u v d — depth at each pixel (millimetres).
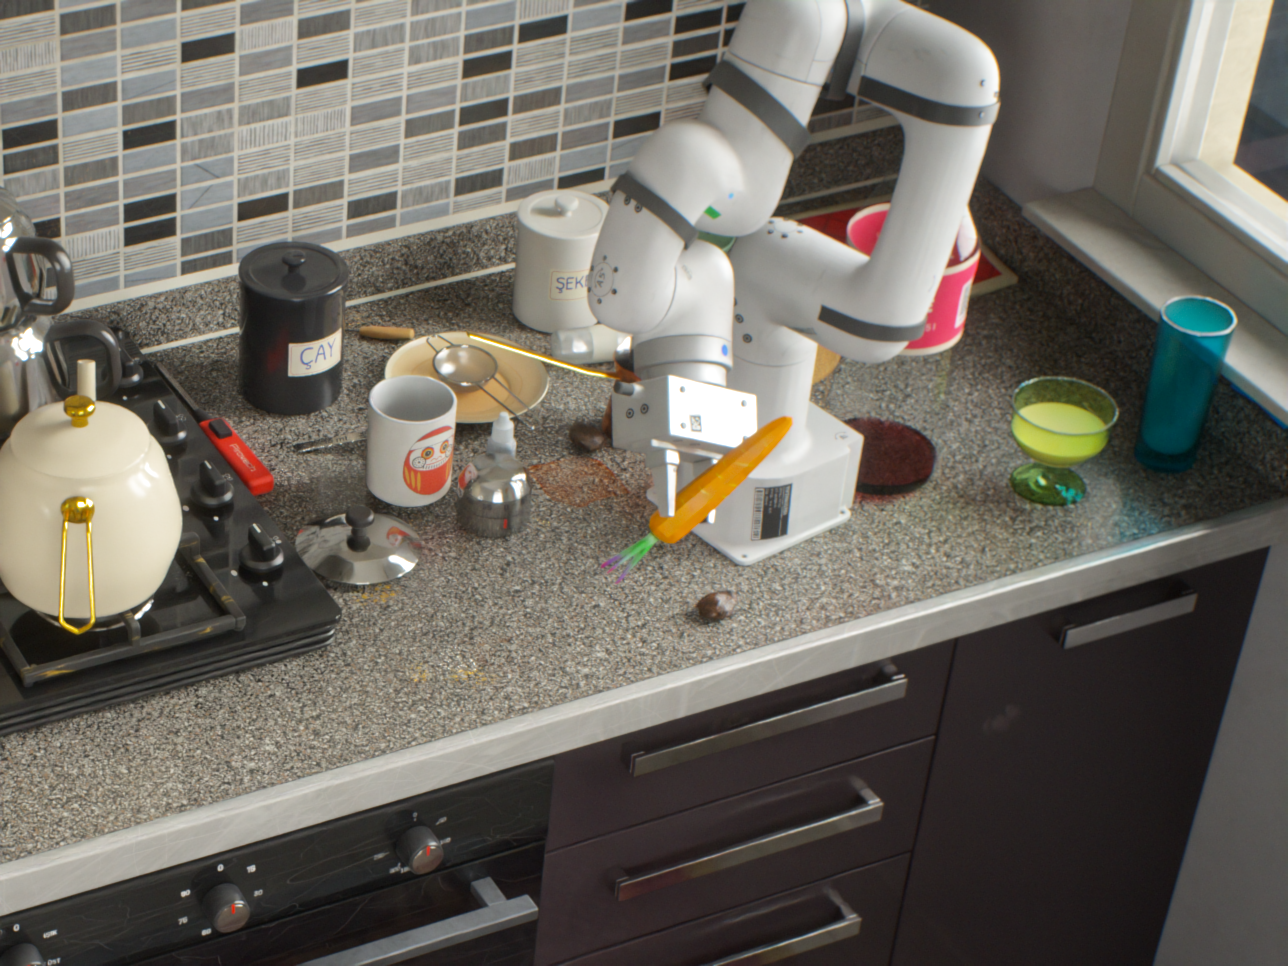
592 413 2814
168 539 2431
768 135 2378
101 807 2387
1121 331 2879
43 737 2452
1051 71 2909
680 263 2418
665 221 2370
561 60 2912
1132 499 2717
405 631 2562
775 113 2368
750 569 2633
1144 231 2880
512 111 2925
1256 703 2868
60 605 2374
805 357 2565
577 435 2758
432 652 2541
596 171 3012
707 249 2441
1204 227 2810
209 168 2819
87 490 2378
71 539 2387
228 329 2913
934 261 2433
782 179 2410
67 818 2377
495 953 2608
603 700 2493
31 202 2761
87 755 2435
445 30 2836
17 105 2694
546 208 2889
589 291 2429
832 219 3069
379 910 2513
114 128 2750
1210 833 2984
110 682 2450
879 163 3134
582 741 2504
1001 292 2982
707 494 2423
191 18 2715
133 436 2406
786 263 2498
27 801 2392
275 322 2744
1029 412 2718
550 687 2506
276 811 2403
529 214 2879
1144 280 2813
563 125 2960
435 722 2471
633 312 2409
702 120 2401
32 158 2733
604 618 2578
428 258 2963
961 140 2377
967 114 2365
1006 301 2969
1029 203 2918
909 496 2718
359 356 2885
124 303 2854
